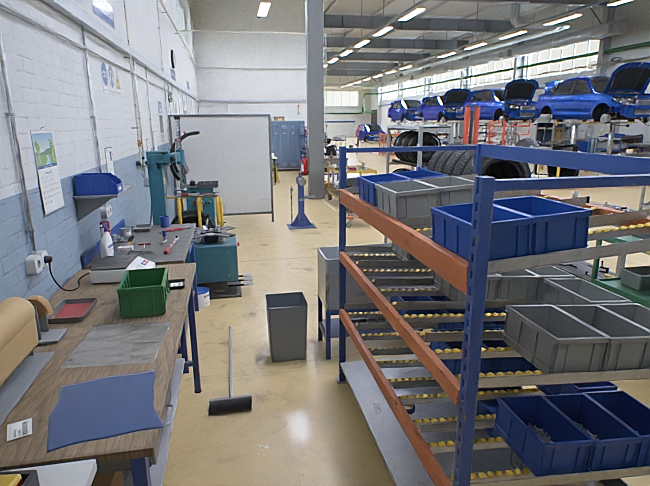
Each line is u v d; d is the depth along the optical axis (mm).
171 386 2802
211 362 3578
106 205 3680
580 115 14357
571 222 1444
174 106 9043
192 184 7016
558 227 1439
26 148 2362
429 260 1646
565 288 2074
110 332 2021
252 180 8341
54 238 2662
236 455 2578
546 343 1593
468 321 1408
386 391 2216
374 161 21010
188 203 6918
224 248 4772
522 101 18998
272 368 3483
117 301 2372
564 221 1438
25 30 2430
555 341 1540
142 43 5892
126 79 4825
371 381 3018
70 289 2549
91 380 1644
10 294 2111
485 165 4130
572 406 1983
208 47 16213
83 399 1532
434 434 2504
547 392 2222
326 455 2572
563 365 1571
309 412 2953
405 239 1863
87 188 3024
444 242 1581
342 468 2475
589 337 1564
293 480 2395
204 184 6871
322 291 3608
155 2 7253
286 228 8030
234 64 16503
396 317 2026
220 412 2929
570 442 1655
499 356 1775
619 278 3645
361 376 3078
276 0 16261
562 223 1438
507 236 1408
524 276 2218
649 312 1868
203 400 3090
